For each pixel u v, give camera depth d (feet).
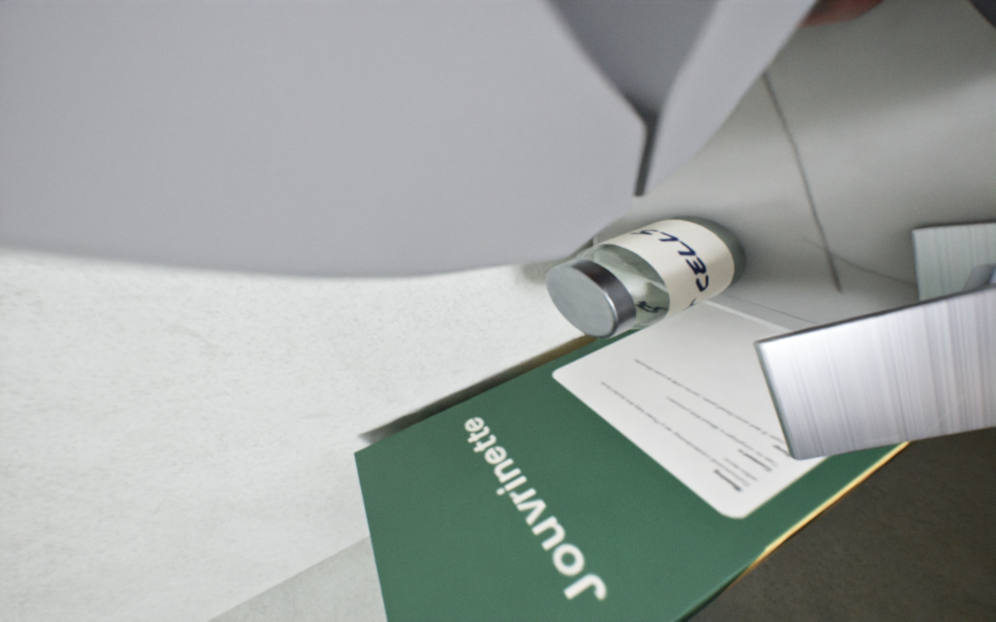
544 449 0.968
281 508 1.256
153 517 1.023
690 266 0.627
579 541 0.747
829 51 0.428
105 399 0.768
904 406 0.338
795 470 0.781
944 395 0.331
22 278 0.593
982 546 1.214
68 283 0.623
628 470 0.864
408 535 0.837
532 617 0.652
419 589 0.731
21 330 0.633
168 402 0.836
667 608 0.623
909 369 0.323
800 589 1.210
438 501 0.898
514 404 1.144
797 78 0.466
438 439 1.081
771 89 0.496
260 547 1.339
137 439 0.857
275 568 1.472
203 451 0.963
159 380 0.796
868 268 0.523
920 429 0.346
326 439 1.148
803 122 0.488
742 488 0.772
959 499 1.341
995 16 0.197
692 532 0.718
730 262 0.655
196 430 0.914
